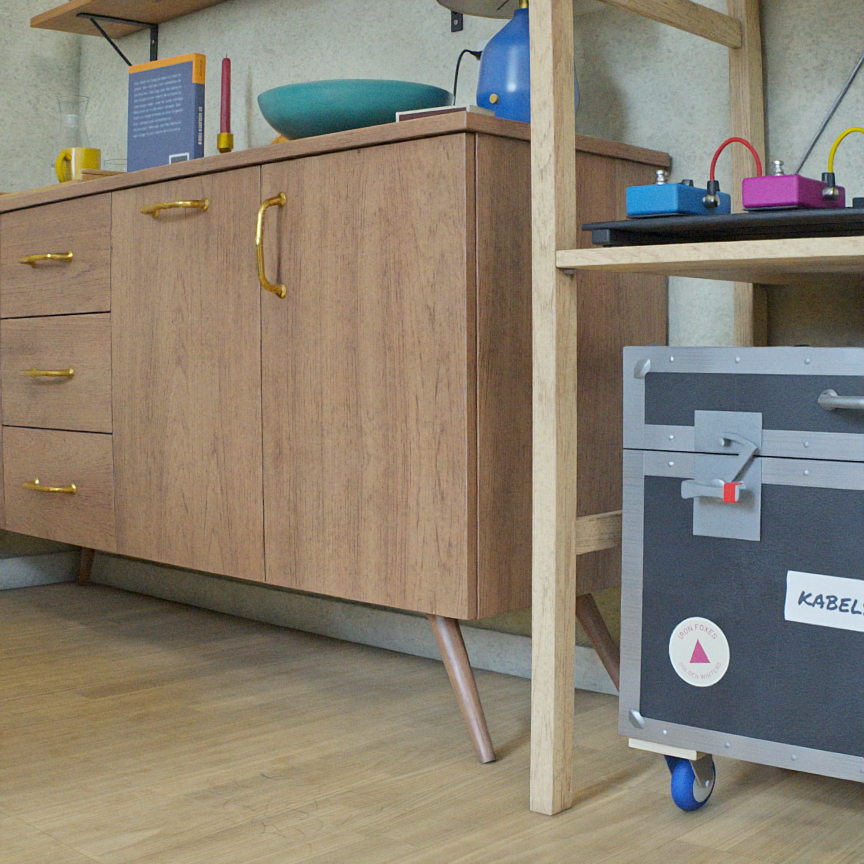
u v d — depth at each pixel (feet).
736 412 4.321
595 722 6.086
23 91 9.325
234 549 6.273
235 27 8.365
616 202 5.907
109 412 6.951
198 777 5.267
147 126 7.172
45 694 6.503
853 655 4.071
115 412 6.911
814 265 4.409
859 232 4.523
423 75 7.256
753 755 4.336
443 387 5.297
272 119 6.057
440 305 5.283
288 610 8.231
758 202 4.219
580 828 4.684
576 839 4.572
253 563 6.181
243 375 6.152
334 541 5.786
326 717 6.209
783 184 4.151
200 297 6.349
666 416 4.523
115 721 6.060
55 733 5.820
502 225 5.326
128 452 6.846
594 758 5.531
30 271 7.472
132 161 7.248
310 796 5.062
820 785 5.039
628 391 4.621
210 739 5.814
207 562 6.427
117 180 6.737
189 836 4.583
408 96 5.845
